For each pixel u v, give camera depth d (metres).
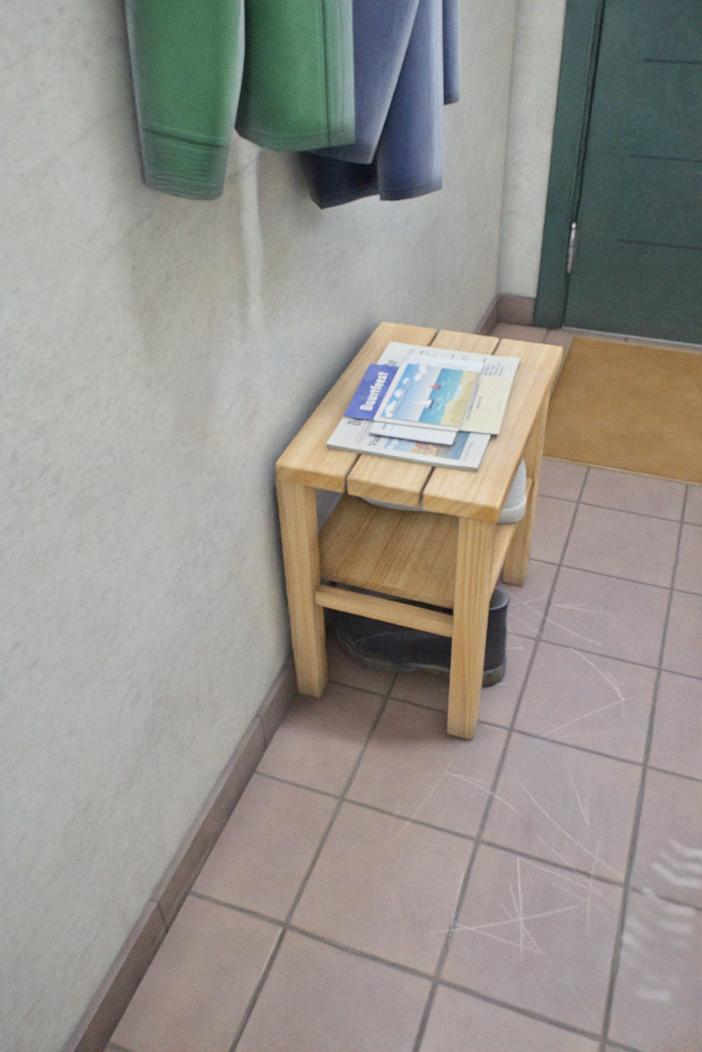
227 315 1.003
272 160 1.031
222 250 0.963
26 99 0.649
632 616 1.575
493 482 1.121
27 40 0.638
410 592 1.293
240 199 0.978
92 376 0.790
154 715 1.030
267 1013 1.082
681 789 1.303
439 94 1.029
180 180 0.779
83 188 0.728
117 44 0.732
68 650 0.840
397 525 1.405
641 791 1.303
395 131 1.010
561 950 1.129
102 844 0.976
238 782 1.292
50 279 0.712
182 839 1.175
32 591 0.771
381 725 1.409
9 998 0.864
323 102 0.790
